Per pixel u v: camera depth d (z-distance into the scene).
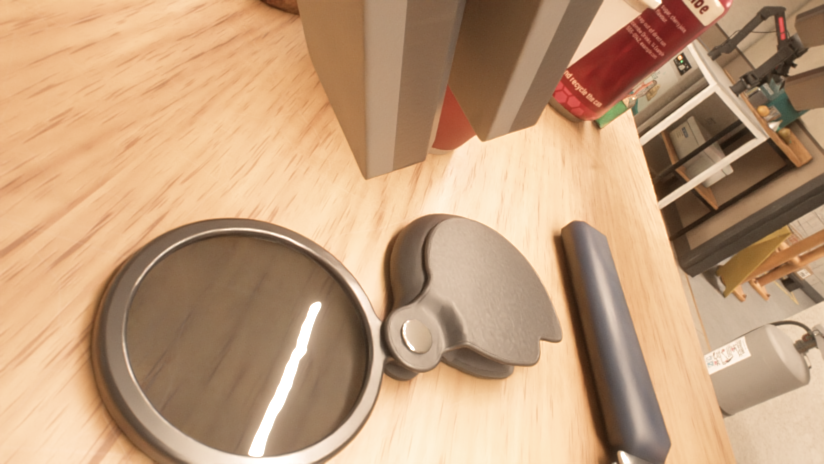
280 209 0.137
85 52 0.125
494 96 0.058
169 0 0.154
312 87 0.177
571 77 0.328
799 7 4.306
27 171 0.101
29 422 0.082
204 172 0.128
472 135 0.206
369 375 0.119
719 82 2.656
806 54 3.895
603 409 0.177
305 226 0.139
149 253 0.103
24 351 0.086
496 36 0.052
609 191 0.327
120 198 0.110
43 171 0.103
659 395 0.220
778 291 5.098
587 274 0.213
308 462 0.099
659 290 0.289
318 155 0.159
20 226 0.095
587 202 0.291
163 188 0.118
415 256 0.149
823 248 4.309
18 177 0.100
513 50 0.050
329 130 0.170
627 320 0.206
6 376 0.083
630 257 0.287
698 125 3.636
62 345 0.089
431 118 0.053
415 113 0.051
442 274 0.147
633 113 3.914
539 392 0.167
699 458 0.213
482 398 0.148
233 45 0.162
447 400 0.139
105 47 0.129
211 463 0.089
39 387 0.085
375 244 0.154
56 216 0.100
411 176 0.187
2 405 0.081
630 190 0.359
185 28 0.152
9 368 0.084
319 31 0.055
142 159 0.118
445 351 0.136
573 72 0.327
